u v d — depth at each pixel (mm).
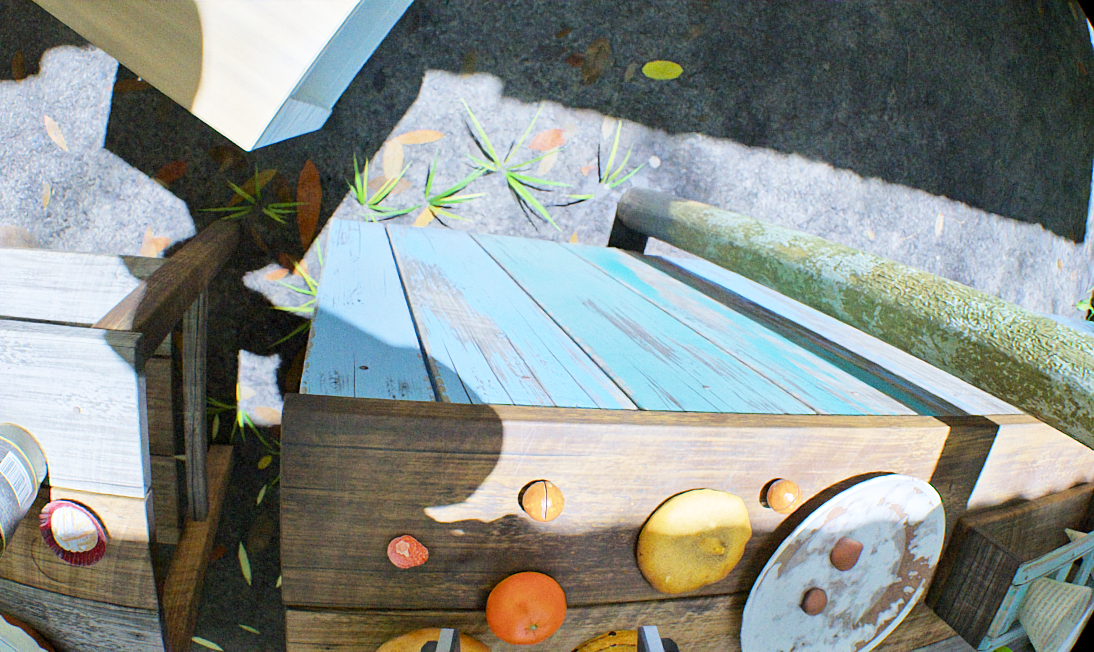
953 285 569
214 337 1188
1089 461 627
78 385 458
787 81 1314
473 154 1209
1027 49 1451
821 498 503
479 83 1178
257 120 352
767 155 1349
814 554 514
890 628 558
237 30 335
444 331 595
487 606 434
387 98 1147
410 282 756
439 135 1186
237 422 1243
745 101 1305
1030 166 1553
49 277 813
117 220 1085
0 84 942
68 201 1049
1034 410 453
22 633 435
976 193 1521
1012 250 1610
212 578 1320
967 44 1397
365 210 1194
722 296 965
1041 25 1446
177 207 1108
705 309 857
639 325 722
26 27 927
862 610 557
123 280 845
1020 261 1631
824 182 1400
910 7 1333
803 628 540
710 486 470
